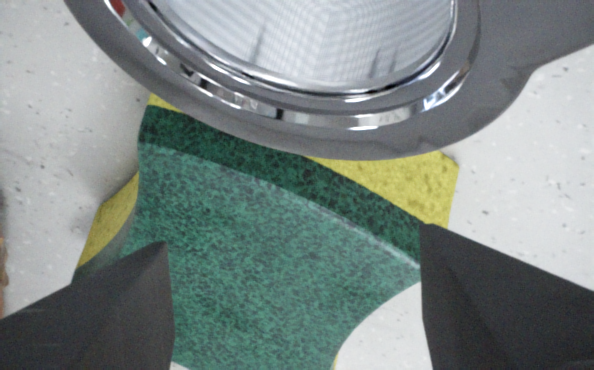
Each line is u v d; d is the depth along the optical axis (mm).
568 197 382
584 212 385
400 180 372
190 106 320
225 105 317
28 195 444
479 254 165
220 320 409
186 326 416
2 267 448
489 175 384
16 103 412
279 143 322
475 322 148
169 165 363
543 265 406
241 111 317
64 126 414
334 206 362
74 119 411
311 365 415
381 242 365
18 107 413
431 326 176
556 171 376
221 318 408
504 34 280
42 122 415
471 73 290
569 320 143
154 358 172
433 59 296
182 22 309
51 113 411
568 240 395
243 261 385
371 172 369
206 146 360
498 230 400
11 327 152
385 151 315
